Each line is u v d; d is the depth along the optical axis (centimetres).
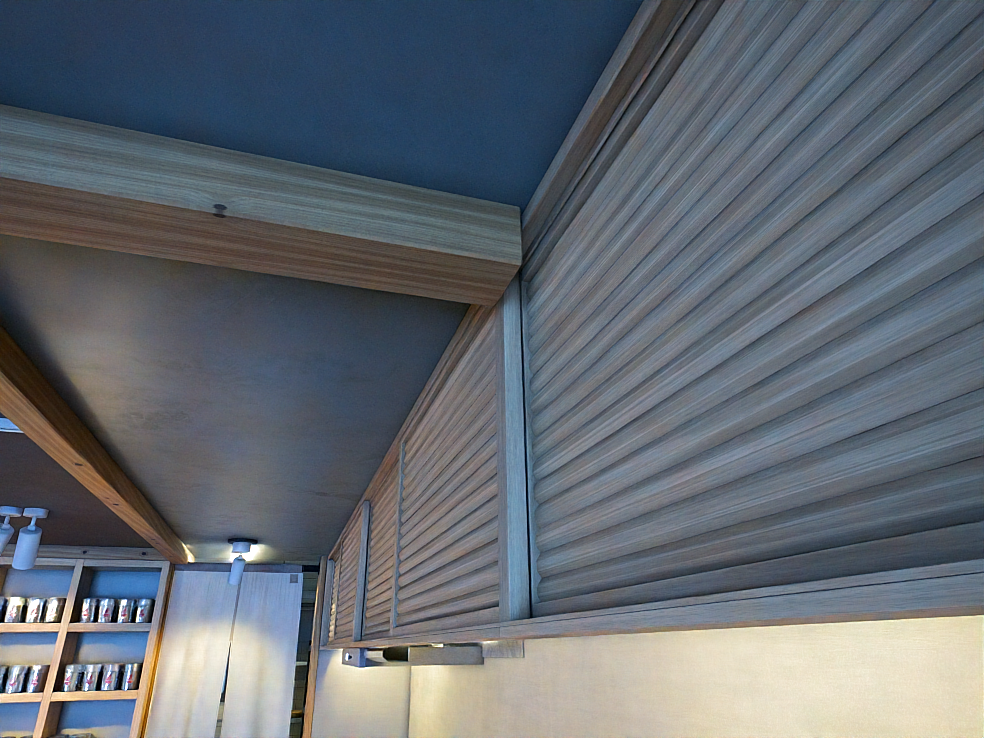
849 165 31.8
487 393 80.5
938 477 25.6
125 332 96.7
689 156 45.8
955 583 20.8
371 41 51.0
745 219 39.5
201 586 304.8
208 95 55.8
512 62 53.0
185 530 252.6
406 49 51.8
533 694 166.7
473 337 92.2
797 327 33.7
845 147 31.9
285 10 48.5
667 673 111.4
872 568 27.1
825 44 34.2
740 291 38.6
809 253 34.0
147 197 57.2
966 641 63.8
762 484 34.9
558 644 155.5
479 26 49.9
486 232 67.5
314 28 49.9
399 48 51.7
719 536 38.1
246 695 292.5
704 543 39.2
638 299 50.6
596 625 43.8
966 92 26.1
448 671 249.2
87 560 284.7
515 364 73.2
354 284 70.7
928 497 25.7
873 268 29.8
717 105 43.9
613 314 55.5
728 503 37.4
